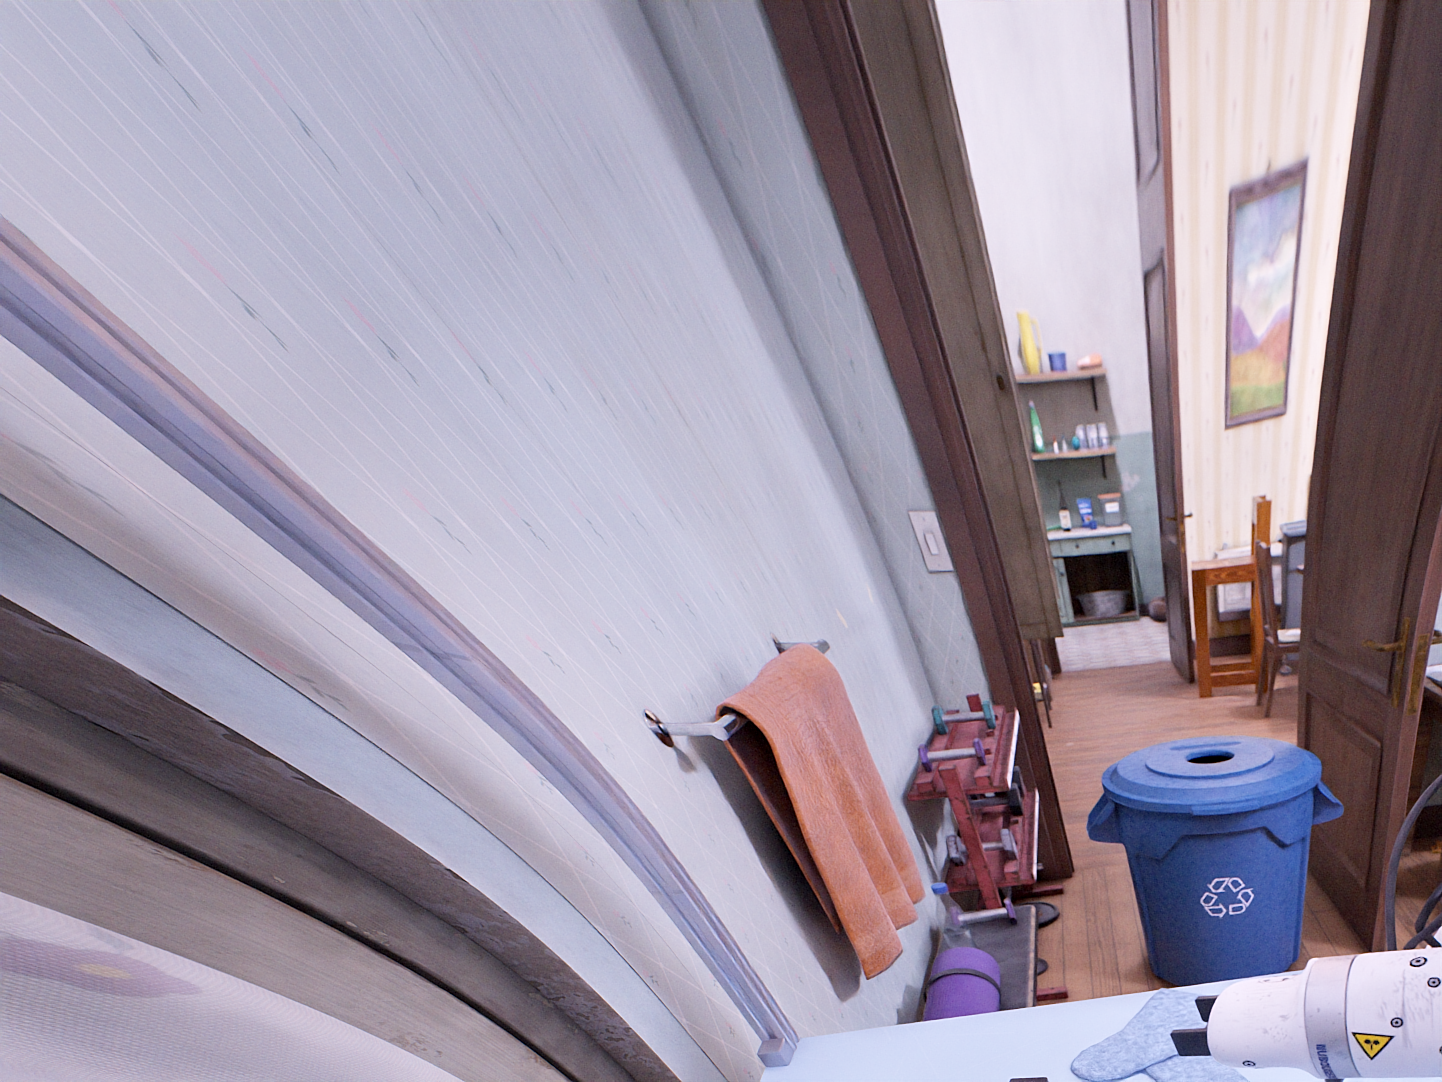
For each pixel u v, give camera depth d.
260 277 0.811
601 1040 0.788
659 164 1.736
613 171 1.528
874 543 2.260
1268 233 5.253
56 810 0.572
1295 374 5.489
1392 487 1.832
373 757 0.644
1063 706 5.480
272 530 0.585
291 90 0.965
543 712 0.647
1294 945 2.405
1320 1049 0.376
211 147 0.850
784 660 1.181
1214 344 5.383
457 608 0.770
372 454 0.792
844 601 1.816
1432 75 1.797
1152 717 5.056
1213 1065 0.821
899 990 1.651
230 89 0.903
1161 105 4.434
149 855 0.584
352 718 0.646
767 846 1.147
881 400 2.158
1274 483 5.728
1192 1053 0.427
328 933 0.623
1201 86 5.083
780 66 2.007
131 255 0.737
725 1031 0.944
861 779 1.368
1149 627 7.806
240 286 0.790
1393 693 1.921
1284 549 5.202
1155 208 4.713
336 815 0.625
